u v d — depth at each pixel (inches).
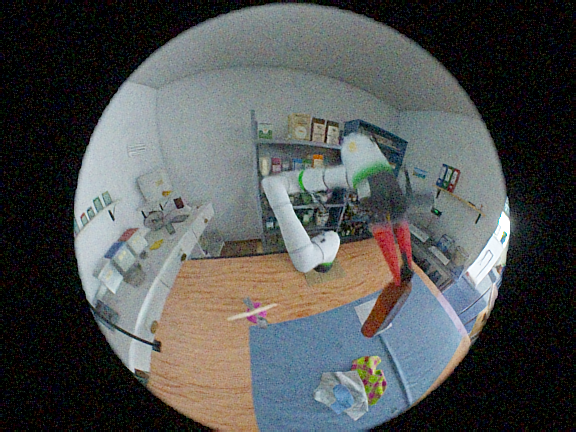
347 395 7.24
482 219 16.48
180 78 21.50
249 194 64.73
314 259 20.51
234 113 40.36
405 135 50.87
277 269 28.63
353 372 10.35
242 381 9.44
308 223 70.20
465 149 18.68
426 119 33.37
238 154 51.60
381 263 30.02
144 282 17.66
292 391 8.87
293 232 20.58
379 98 42.99
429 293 19.35
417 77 13.94
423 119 35.13
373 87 34.83
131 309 10.99
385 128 54.55
